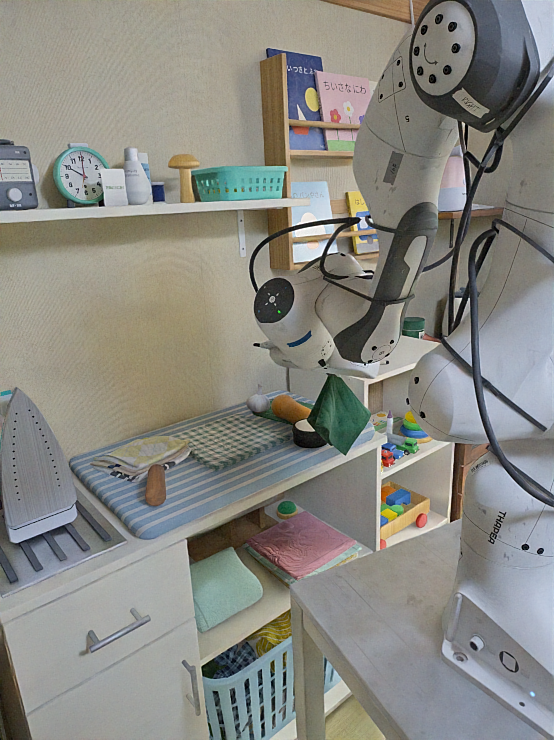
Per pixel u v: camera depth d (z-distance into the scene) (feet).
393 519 5.310
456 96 1.456
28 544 2.932
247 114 4.286
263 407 4.374
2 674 3.223
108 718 2.998
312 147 4.561
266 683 4.008
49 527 3.017
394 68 1.820
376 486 4.285
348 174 5.122
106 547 2.897
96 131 3.582
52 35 3.300
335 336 2.511
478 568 2.017
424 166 1.965
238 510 3.297
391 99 1.849
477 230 6.337
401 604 2.409
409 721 1.871
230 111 4.184
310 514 4.850
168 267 4.125
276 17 4.270
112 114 3.624
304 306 2.527
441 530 2.924
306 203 4.059
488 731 1.824
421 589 2.494
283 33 4.342
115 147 3.683
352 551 4.389
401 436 5.202
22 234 3.426
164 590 3.061
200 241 4.255
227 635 3.687
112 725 3.026
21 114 3.283
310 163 4.799
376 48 5.014
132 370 4.113
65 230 3.587
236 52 4.112
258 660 3.834
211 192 3.839
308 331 2.625
